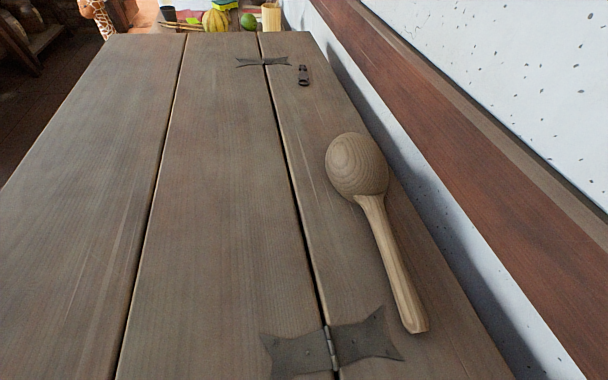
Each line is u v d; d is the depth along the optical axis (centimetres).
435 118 27.6
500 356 19.7
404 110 32.9
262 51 53.1
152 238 24.3
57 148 31.3
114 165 30.0
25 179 27.9
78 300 20.5
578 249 16.4
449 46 26.1
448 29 25.9
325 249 24.7
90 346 18.5
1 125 157.0
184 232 24.9
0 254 22.5
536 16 18.1
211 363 18.3
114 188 27.9
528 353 22.0
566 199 17.0
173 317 20.1
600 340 15.8
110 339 18.9
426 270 23.9
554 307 18.2
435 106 27.3
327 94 43.4
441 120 26.7
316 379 18.1
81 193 27.2
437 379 18.5
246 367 18.3
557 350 19.6
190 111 37.8
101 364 17.9
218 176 29.9
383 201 29.0
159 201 27.1
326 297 21.8
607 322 15.4
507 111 21.1
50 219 25.0
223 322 20.1
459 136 24.6
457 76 25.6
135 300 20.7
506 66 20.6
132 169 29.8
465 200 25.0
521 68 19.5
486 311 25.8
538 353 21.1
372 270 23.6
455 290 22.8
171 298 21.0
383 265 24.0
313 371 18.3
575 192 17.0
